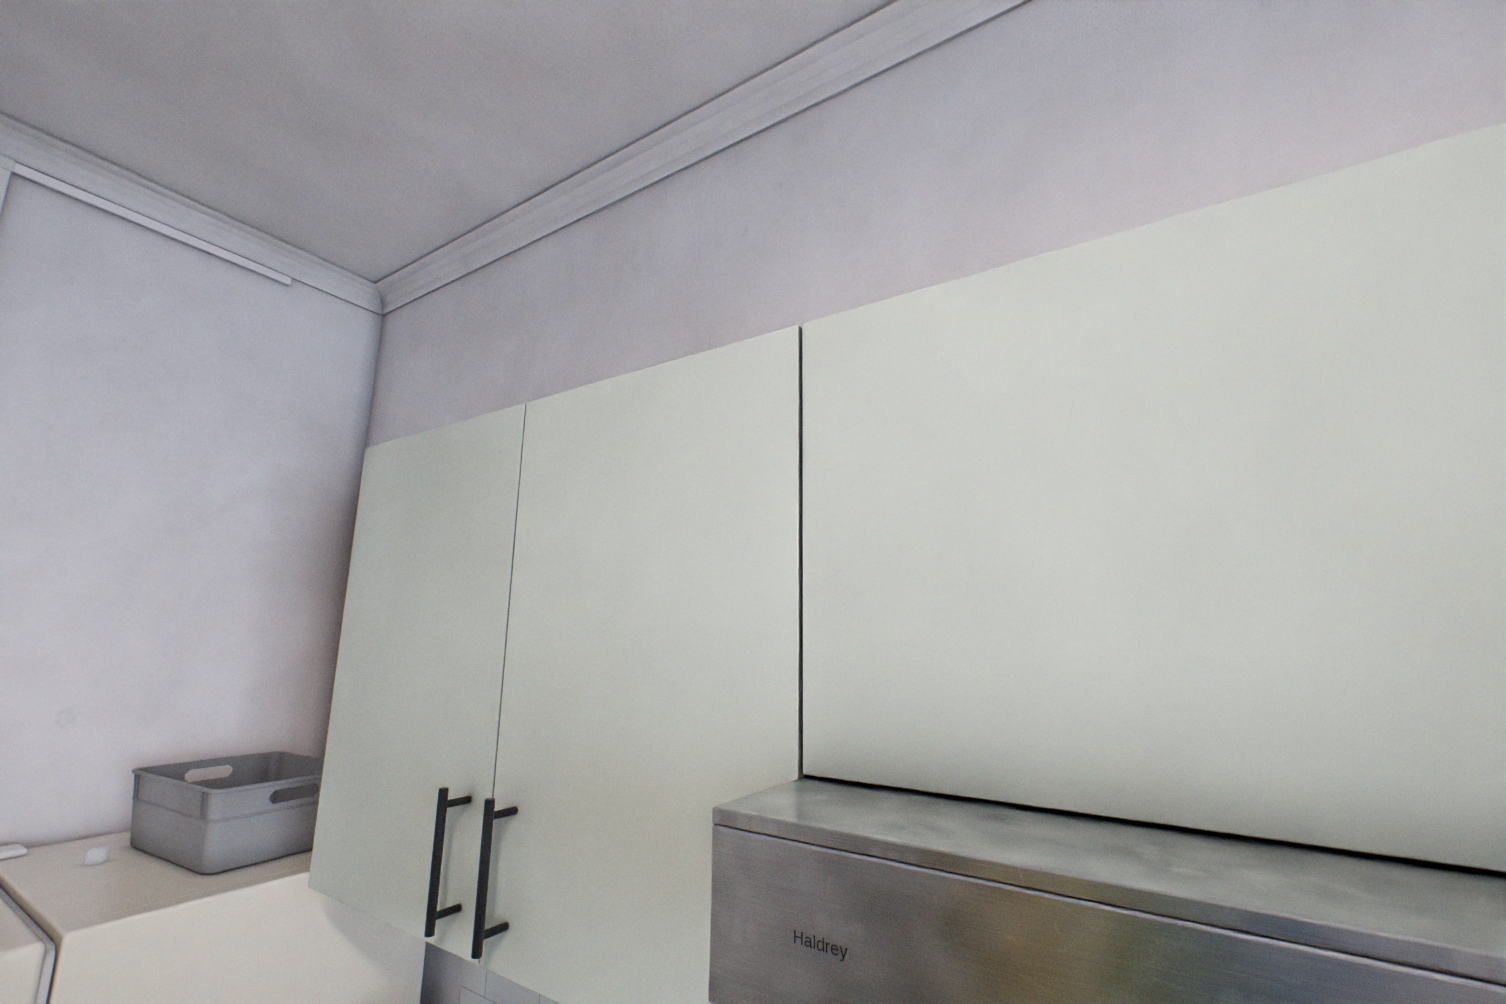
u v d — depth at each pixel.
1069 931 0.348
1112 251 0.524
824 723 0.592
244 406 1.613
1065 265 0.542
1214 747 0.436
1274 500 0.440
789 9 1.037
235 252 1.622
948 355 0.586
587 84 1.183
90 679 1.343
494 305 1.605
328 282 1.795
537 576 0.844
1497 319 0.396
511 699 0.832
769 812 0.470
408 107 1.241
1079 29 0.908
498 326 1.580
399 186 1.459
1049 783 0.486
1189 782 0.440
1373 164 0.441
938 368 0.589
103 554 1.376
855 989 0.404
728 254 1.203
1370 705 0.398
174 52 1.132
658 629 0.718
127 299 1.446
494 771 0.829
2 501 1.263
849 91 1.112
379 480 1.112
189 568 1.494
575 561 0.810
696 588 0.698
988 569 0.536
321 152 1.360
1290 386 0.446
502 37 1.094
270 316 1.679
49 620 1.301
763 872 0.452
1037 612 0.510
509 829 0.795
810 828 0.438
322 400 1.766
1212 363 0.473
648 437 0.776
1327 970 0.293
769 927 0.442
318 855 1.020
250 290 1.647
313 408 1.745
